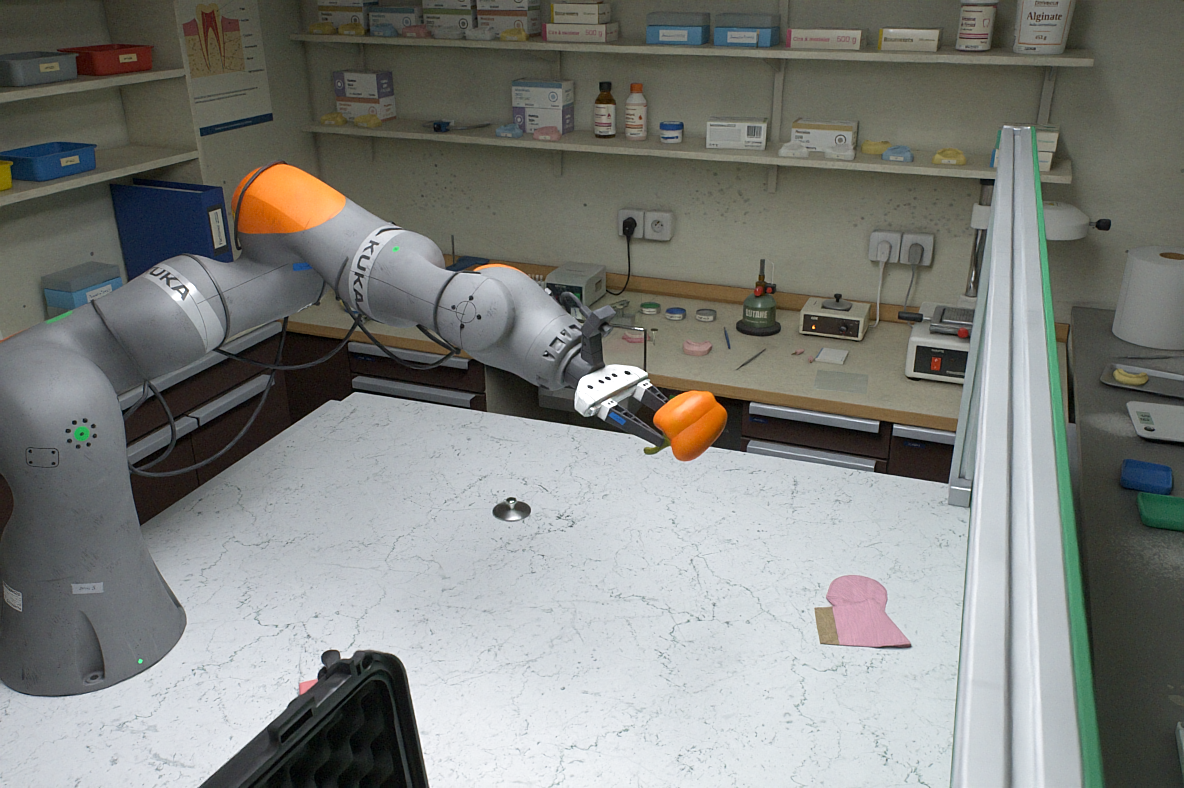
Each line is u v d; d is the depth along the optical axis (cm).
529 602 155.4
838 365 262.3
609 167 307.4
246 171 314.0
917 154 267.2
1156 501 176.6
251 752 79.5
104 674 139.0
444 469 195.0
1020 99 260.0
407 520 177.7
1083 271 269.6
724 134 274.3
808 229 292.1
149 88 262.7
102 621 137.3
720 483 189.6
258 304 148.1
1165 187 255.5
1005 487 54.9
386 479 191.4
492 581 160.6
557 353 130.5
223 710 134.0
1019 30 240.7
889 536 172.5
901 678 139.3
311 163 342.2
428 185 332.9
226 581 161.0
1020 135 155.5
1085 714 38.8
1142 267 241.5
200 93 292.0
